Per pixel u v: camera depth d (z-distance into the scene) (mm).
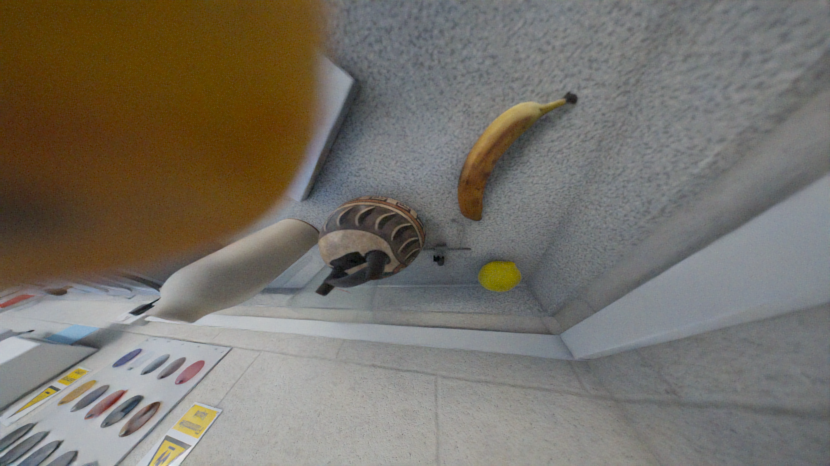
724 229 111
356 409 264
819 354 87
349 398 279
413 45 130
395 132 178
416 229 189
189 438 275
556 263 263
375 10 120
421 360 306
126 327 604
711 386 128
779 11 77
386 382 287
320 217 293
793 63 75
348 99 153
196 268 177
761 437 109
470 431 220
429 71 140
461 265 356
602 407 214
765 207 96
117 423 317
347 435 241
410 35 127
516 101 148
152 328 566
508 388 248
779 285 83
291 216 300
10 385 413
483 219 254
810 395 91
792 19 74
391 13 120
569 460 186
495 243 291
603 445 190
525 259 315
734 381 116
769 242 84
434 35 125
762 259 87
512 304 348
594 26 114
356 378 303
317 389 300
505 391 246
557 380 245
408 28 124
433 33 125
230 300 187
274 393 310
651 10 107
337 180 231
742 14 85
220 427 281
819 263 73
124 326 613
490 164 169
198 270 176
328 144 186
